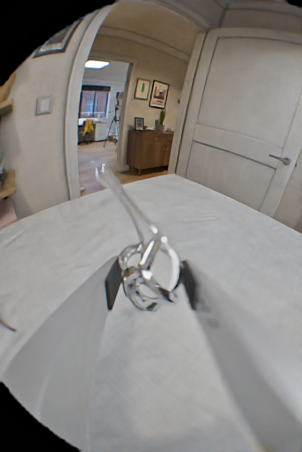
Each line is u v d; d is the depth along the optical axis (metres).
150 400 0.164
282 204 1.295
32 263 0.276
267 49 0.693
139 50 1.663
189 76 1.138
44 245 0.328
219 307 0.052
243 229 0.594
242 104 1.012
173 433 0.127
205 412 0.162
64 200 0.822
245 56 0.804
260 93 0.905
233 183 1.319
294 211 1.259
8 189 0.334
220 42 0.816
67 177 0.756
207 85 1.073
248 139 1.098
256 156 1.118
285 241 0.594
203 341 0.261
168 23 1.080
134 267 0.074
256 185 1.216
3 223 0.374
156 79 2.328
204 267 0.408
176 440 0.117
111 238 0.414
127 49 1.511
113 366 0.191
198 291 0.075
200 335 0.270
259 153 1.097
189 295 0.082
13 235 0.309
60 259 0.315
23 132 0.423
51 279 0.269
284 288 0.401
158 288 0.072
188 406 0.167
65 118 0.567
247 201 1.309
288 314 0.336
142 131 2.501
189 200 0.688
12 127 0.352
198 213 0.616
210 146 1.301
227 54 0.856
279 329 0.302
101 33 0.958
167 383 0.192
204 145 1.327
